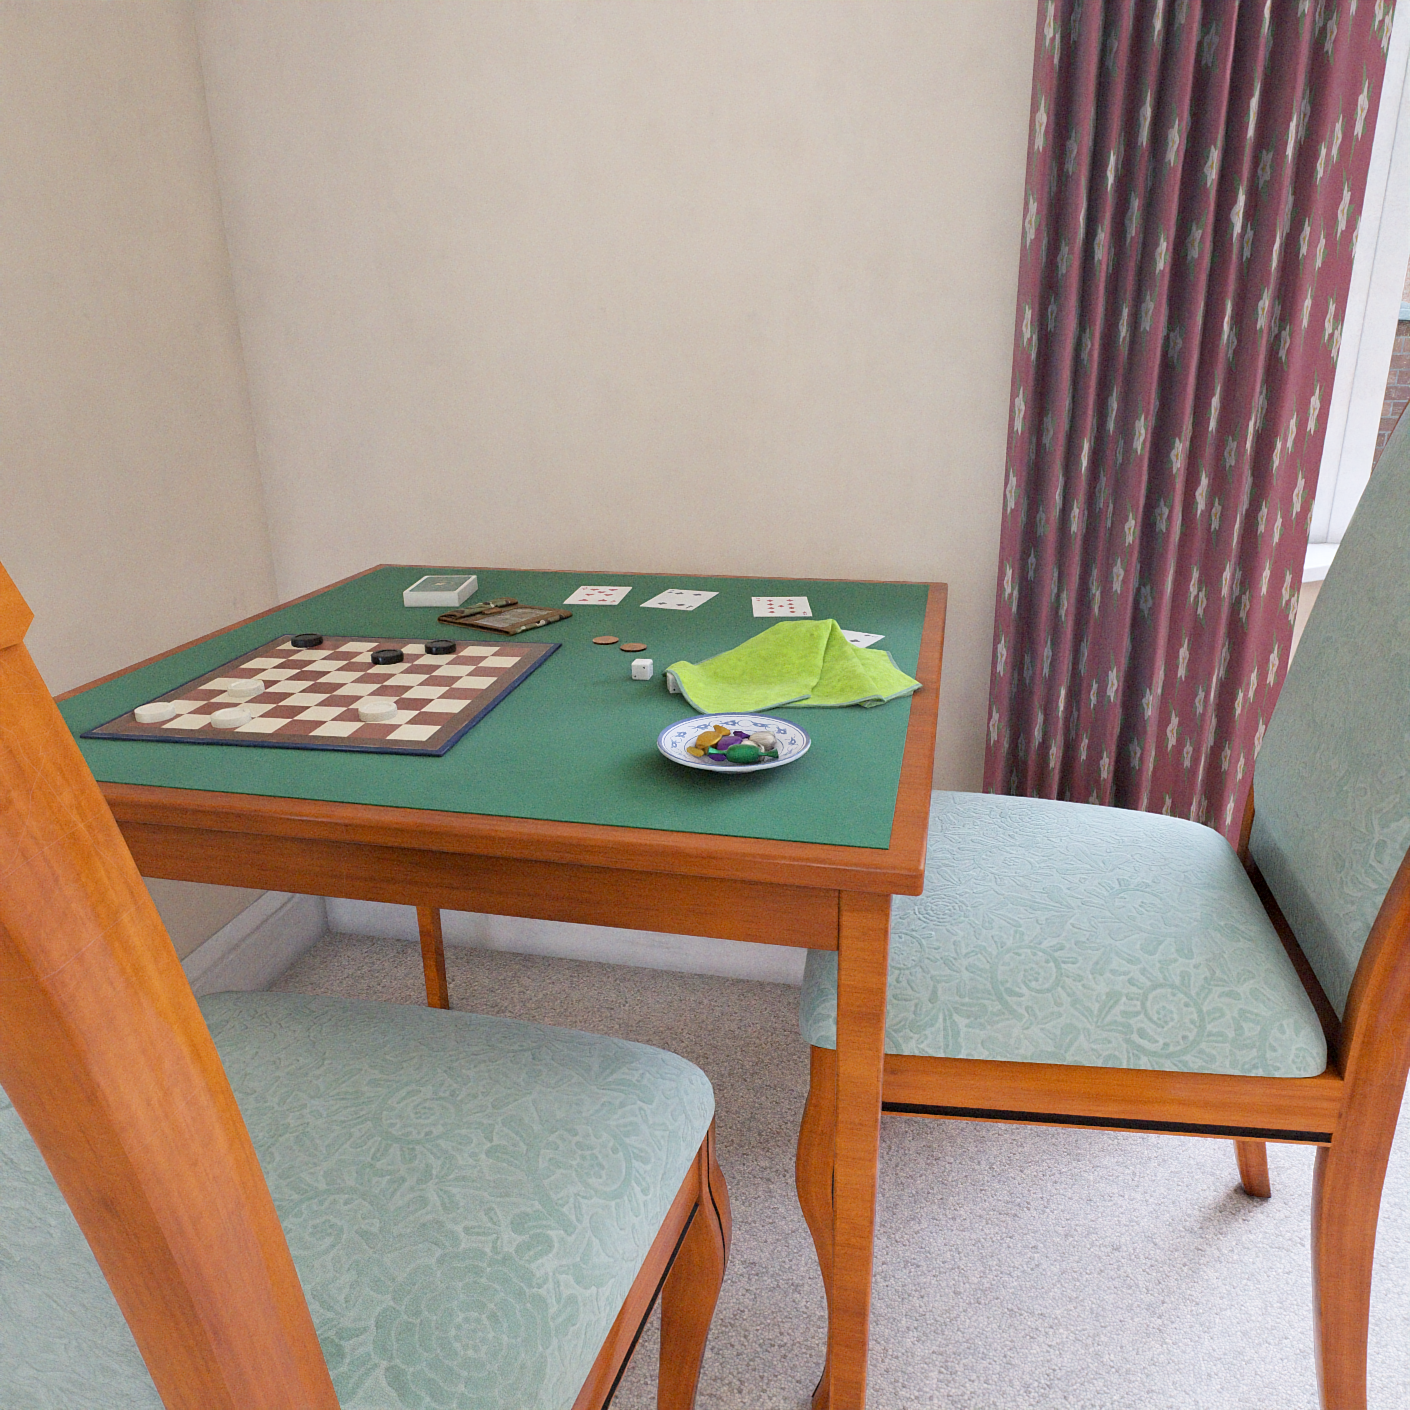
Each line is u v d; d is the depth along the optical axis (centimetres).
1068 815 113.1
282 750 82.1
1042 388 135.3
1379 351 191.4
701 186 141.5
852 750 80.2
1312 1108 86.5
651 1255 72.4
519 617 116.6
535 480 159.3
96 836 22.9
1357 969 84.4
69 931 22.4
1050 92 119.3
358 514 167.5
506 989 174.6
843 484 149.5
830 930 67.7
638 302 148.0
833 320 143.1
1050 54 118.3
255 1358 32.1
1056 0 116.3
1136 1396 106.8
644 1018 166.7
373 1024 81.7
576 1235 65.3
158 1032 25.6
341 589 133.7
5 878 20.6
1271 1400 106.1
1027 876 100.6
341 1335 56.4
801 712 88.3
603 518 158.8
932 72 131.6
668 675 93.4
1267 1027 85.8
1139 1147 138.9
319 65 147.5
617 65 139.2
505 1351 57.8
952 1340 113.0
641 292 147.5
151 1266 27.8
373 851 73.7
